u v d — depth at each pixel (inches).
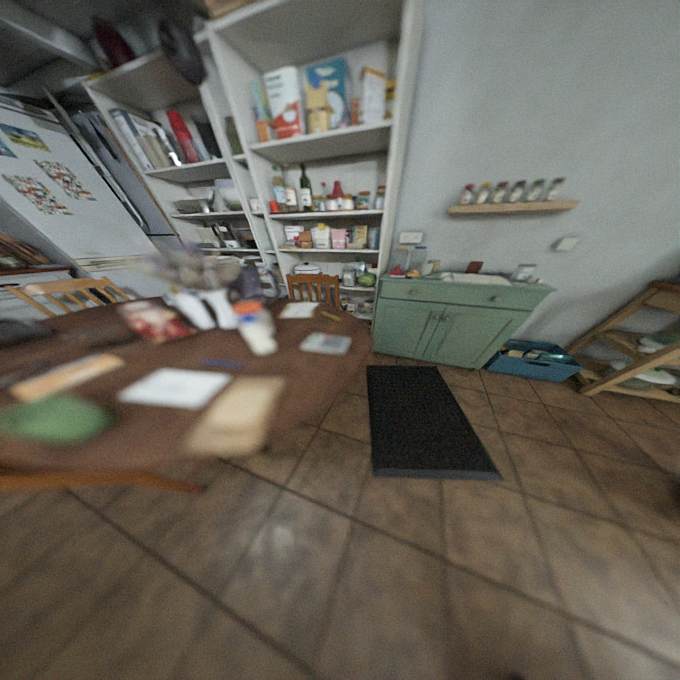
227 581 22.12
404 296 43.93
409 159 37.66
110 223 57.13
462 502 28.53
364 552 24.06
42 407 12.66
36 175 44.92
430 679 17.15
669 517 26.91
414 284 41.01
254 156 37.74
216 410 14.35
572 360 49.04
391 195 36.33
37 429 11.26
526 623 19.61
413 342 53.93
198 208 49.63
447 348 51.59
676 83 24.85
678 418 41.42
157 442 12.91
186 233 58.75
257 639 18.89
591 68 25.83
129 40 34.86
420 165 37.80
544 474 31.82
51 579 22.27
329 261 58.75
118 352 23.10
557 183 34.05
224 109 35.25
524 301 36.56
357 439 37.49
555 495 29.24
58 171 47.29
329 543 24.79
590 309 47.00
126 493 29.72
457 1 25.35
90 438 13.19
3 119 40.11
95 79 35.91
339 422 40.90
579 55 25.45
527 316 38.48
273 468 32.84
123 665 17.77
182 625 19.59
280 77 29.29
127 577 22.37
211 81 32.43
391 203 38.08
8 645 18.67
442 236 45.45
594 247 38.64
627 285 41.41
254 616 20.03
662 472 32.01
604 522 26.47
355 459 34.10
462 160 35.58
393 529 25.93
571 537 25.17
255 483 30.85
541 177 34.12
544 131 30.56
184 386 17.49
